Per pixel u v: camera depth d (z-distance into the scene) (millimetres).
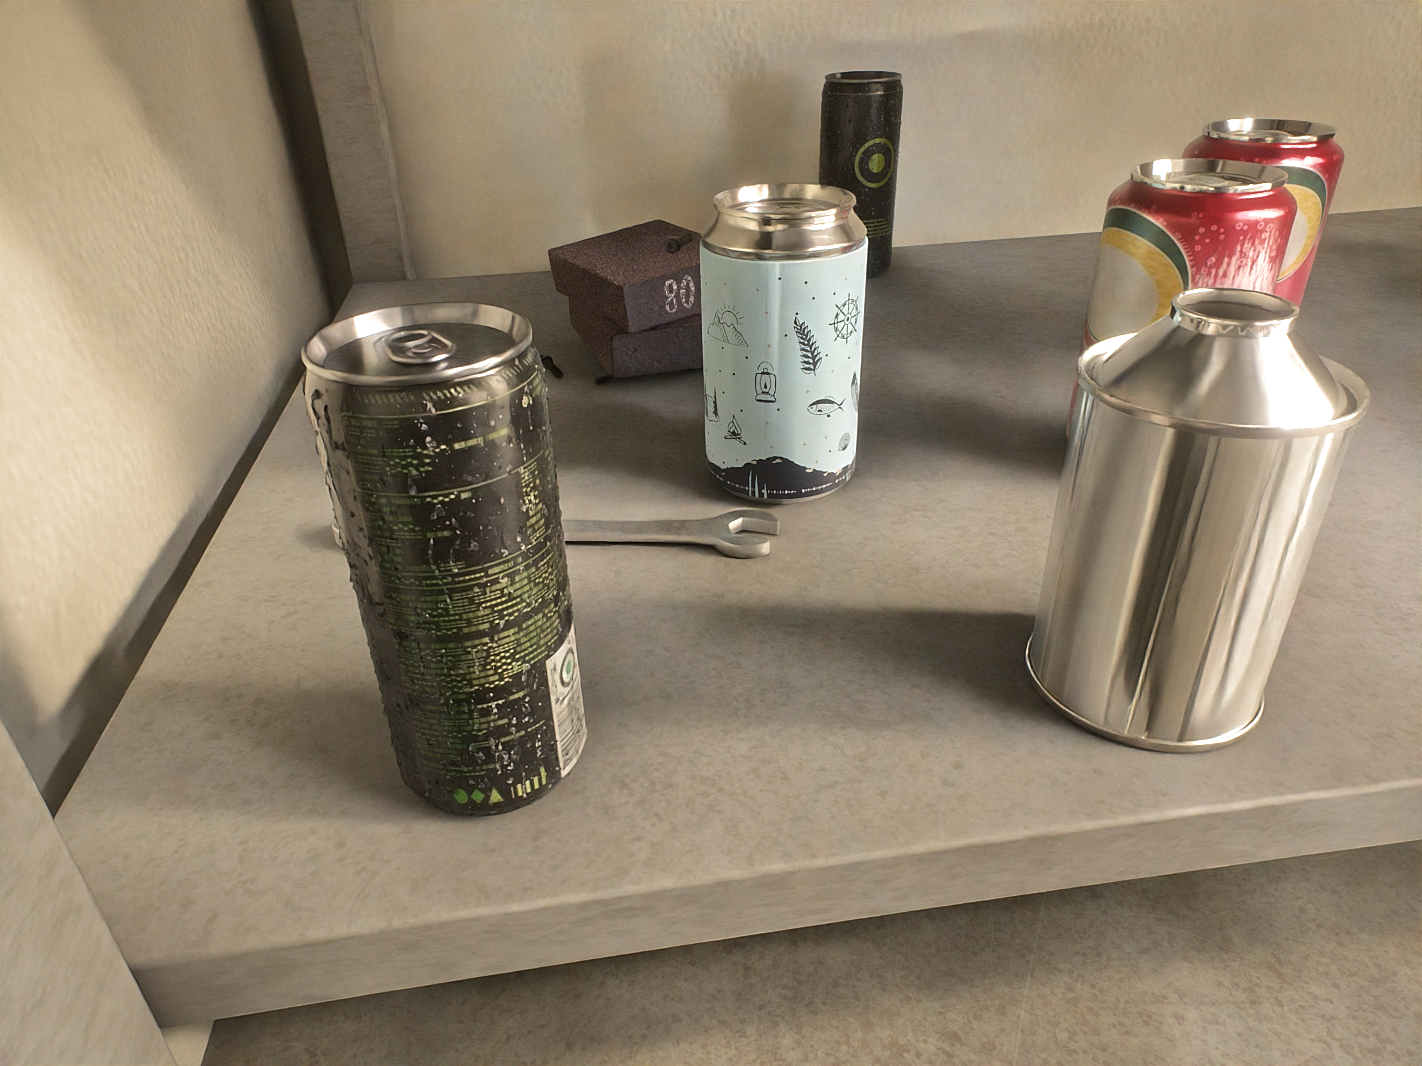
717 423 403
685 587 359
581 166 756
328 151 669
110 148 419
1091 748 282
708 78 738
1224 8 771
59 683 337
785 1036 419
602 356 526
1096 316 400
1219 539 245
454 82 714
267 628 344
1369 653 316
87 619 359
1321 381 239
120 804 274
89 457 373
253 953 234
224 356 526
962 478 426
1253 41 787
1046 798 266
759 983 441
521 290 687
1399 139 847
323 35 635
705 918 253
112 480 389
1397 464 426
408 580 222
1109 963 445
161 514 429
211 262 522
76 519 359
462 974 249
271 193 644
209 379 501
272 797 274
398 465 207
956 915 469
